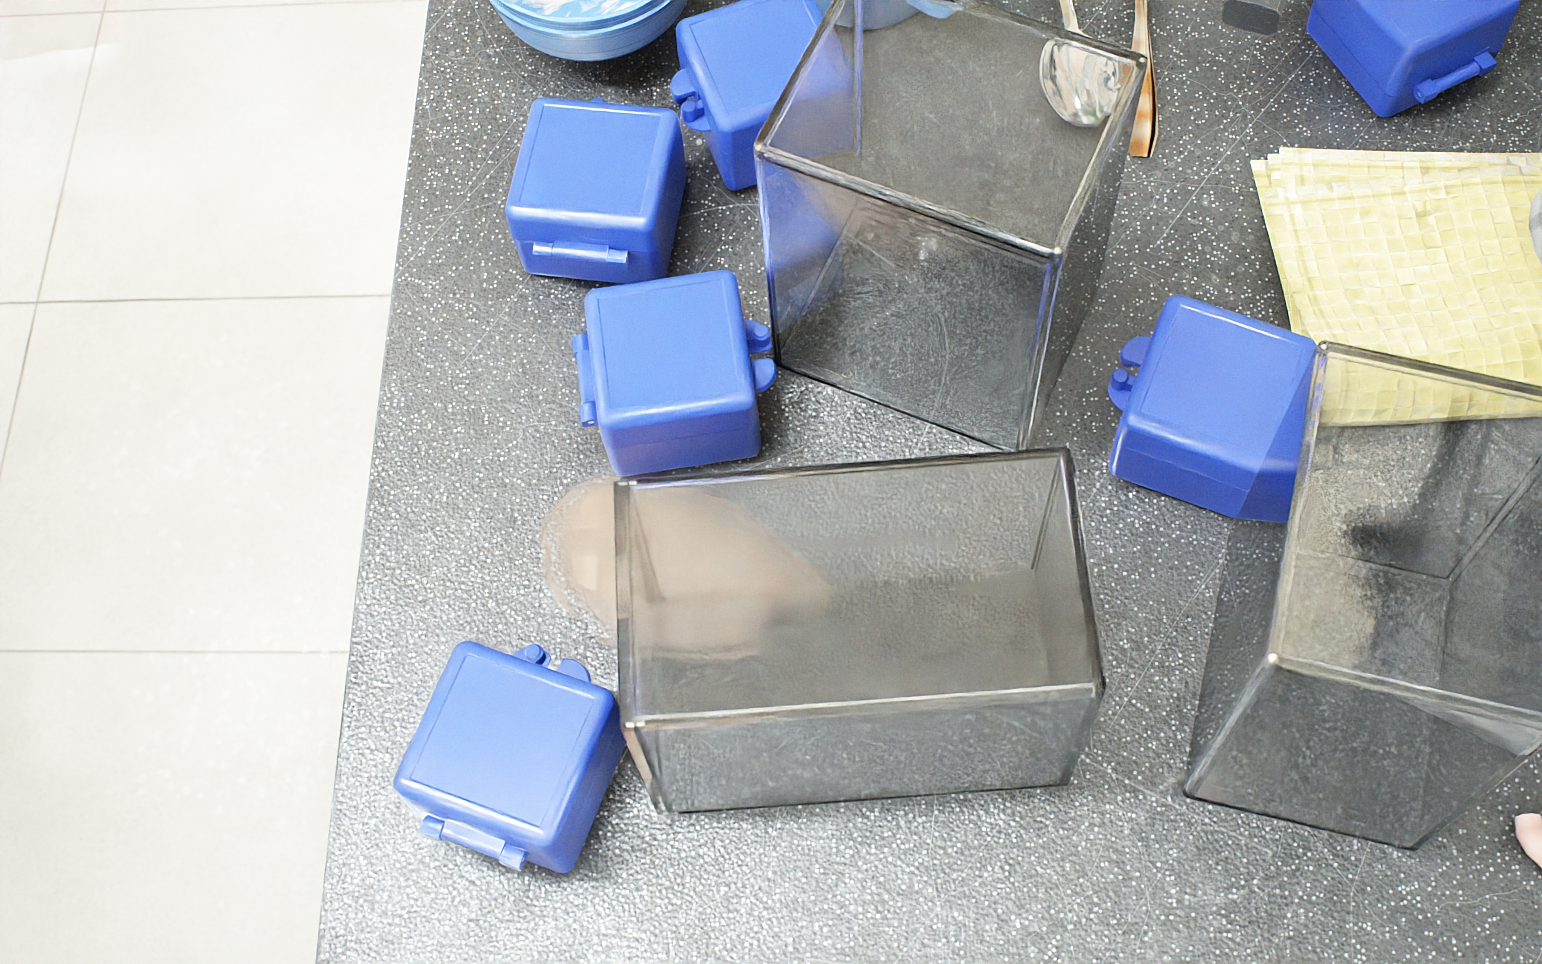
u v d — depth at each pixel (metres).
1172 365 0.763
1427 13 0.837
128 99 2.002
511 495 0.814
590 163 0.821
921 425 0.820
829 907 0.728
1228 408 0.753
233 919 1.598
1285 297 0.838
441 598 0.794
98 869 1.623
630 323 0.783
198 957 1.585
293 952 1.584
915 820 0.742
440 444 0.827
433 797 0.697
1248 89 0.892
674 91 0.859
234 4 2.053
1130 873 0.729
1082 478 0.805
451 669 0.718
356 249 1.900
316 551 1.751
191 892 1.611
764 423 0.824
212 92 2.000
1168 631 0.772
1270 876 0.725
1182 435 0.749
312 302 1.874
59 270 1.907
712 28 0.851
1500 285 0.819
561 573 0.797
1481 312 0.810
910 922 0.724
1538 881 0.719
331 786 1.648
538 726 0.707
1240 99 0.890
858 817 0.744
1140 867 0.729
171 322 1.872
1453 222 0.836
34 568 1.757
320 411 1.818
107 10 2.060
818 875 0.734
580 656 0.780
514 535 0.806
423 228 0.878
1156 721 0.756
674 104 0.903
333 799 0.757
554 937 0.728
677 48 0.868
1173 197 0.867
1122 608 0.778
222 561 1.751
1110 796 0.743
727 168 0.857
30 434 1.822
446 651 0.783
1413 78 0.852
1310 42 0.903
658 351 0.776
